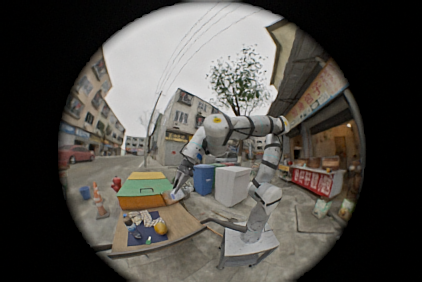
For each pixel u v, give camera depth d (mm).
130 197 280
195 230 288
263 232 243
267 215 215
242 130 262
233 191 1333
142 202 346
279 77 2036
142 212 289
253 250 129
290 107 2047
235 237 270
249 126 260
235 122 252
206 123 246
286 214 619
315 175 640
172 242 150
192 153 335
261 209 234
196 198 1773
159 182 717
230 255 133
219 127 233
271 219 689
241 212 1132
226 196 1462
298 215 400
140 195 348
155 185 609
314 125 1014
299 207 543
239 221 881
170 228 258
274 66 1618
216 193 1759
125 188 328
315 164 747
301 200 703
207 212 1206
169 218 348
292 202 835
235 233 308
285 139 3932
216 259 230
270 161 320
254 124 260
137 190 393
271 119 262
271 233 203
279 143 317
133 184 457
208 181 2051
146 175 849
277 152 313
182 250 310
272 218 703
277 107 2295
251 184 377
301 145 3813
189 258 218
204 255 284
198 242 480
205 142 333
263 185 296
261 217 224
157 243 118
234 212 1167
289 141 3390
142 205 337
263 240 176
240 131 262
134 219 185
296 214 460
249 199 1599
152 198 420
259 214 234
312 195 563
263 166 346
